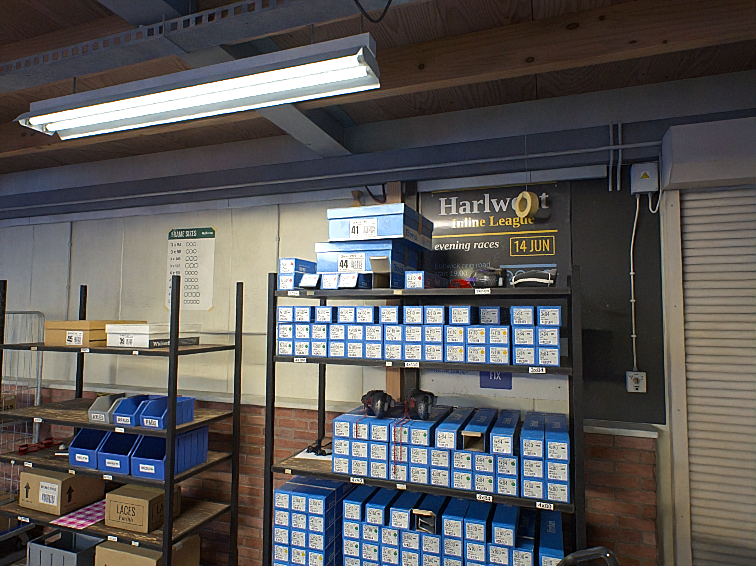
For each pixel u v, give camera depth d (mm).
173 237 3473
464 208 2746
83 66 1763
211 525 3037
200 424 2581
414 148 2797
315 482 2243
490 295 1960
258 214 3238
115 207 3593
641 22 1808
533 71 1980
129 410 2587
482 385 2650
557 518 2045
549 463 1757
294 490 2140
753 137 2075
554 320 1784
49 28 2022
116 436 2621
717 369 2255
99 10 1900
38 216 3916
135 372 3518
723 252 2276
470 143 2685
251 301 3214
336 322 2133
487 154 2649
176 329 2379
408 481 1936
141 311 3535
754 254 2238
